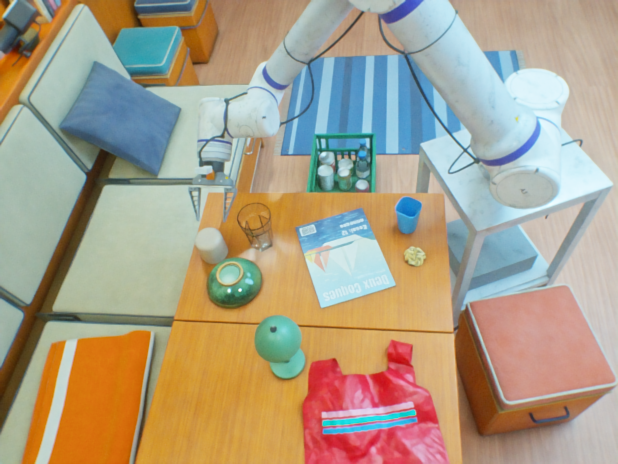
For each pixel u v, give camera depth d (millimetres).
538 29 2986
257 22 3372
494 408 1517
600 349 1471
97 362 1568
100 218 1951
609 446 1696
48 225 1788
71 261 2021
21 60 1864
